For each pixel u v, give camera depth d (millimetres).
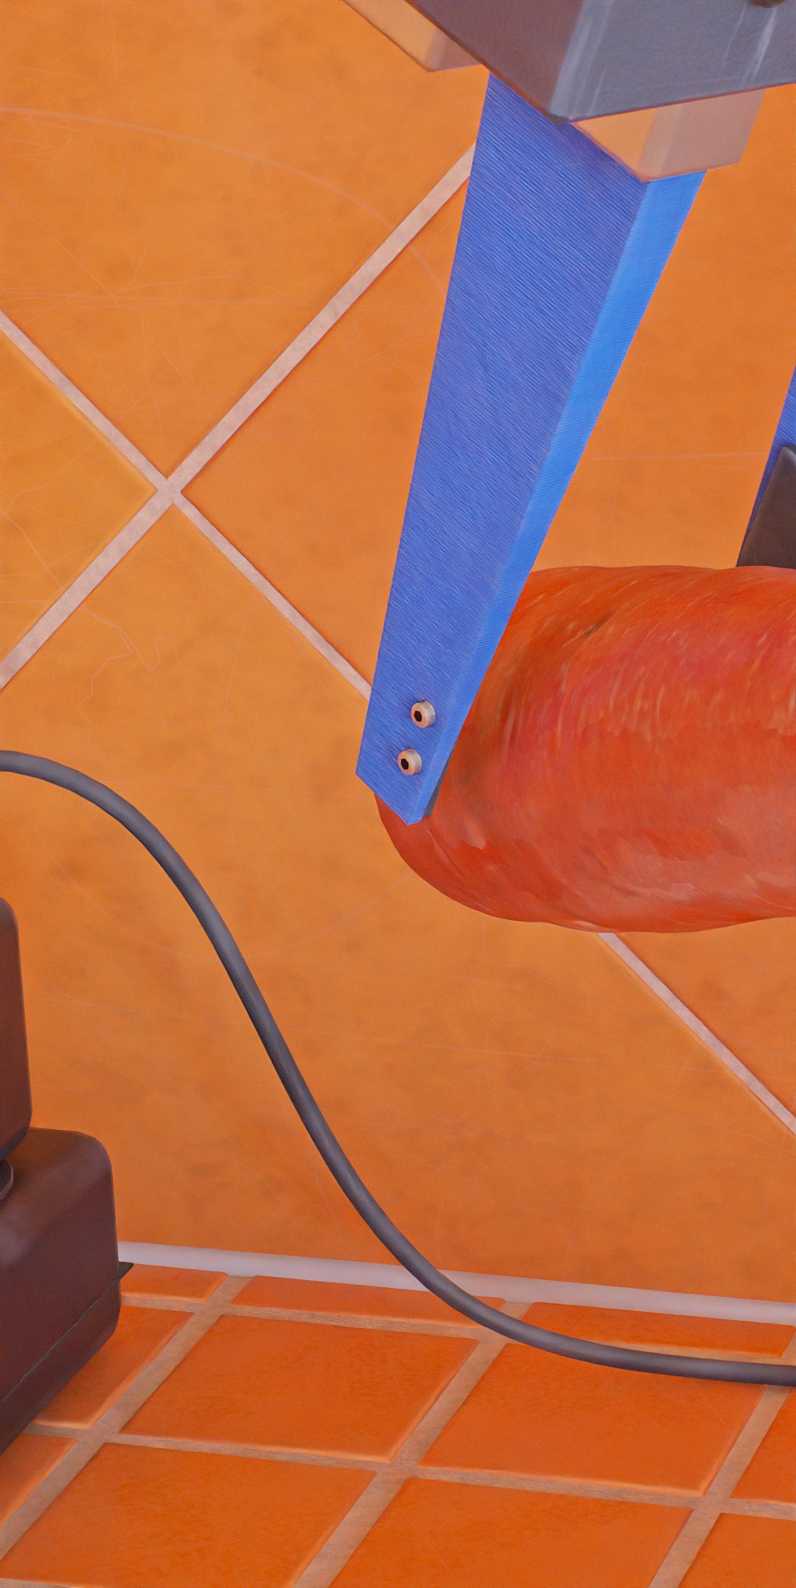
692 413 706
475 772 452
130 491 743
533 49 356
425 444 432
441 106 705
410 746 448
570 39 353
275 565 738
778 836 391
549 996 745
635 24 354
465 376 424
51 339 739
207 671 748
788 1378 720
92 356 738
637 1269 755
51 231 733
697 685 403
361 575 734
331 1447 708
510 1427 712
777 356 699
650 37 357
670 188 399
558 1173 755
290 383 728
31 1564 673
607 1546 670
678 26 358
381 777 453
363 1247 772
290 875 755
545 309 412
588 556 719
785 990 731
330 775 747
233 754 751
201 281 727
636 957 739
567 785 428
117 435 742
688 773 403
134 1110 779
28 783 766
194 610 746
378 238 715
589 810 425
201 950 765
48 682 759
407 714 447
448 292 423
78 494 746
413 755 447
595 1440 706
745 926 730
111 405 739
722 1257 749
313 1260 775
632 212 399
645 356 706
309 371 726
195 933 764
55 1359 717
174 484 741
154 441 739
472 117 704
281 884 756
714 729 398
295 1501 690
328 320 723
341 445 728
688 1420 711
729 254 697
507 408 421
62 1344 719
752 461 705
